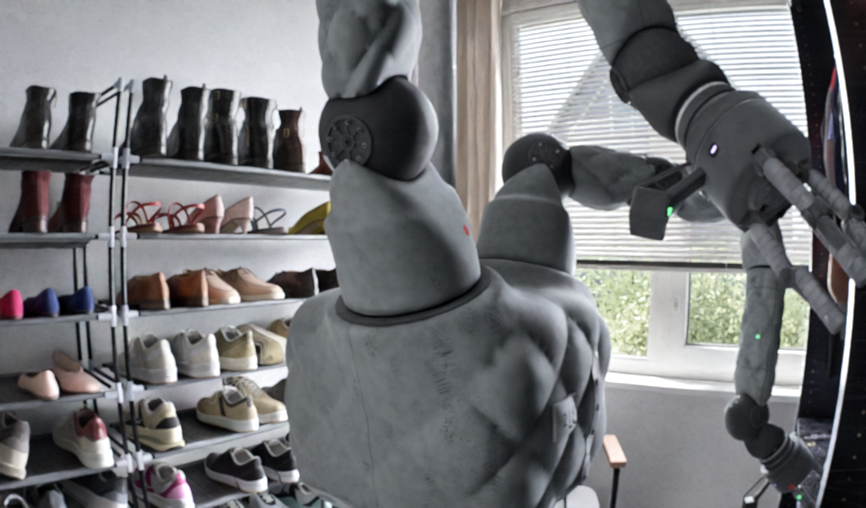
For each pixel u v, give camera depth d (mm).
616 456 1585
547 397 545
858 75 525
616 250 2035
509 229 745
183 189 1510
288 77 1814
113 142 1012
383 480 551
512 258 729
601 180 785
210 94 1247
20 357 1092
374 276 518
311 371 609
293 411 637
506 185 788
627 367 2094
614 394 2080
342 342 549
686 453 1893
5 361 1054
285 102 1811
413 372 514
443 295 527
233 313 1667
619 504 2047
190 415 1425
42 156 894
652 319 2036
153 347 1095
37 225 870
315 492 640
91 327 1272
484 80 2161
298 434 640
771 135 288
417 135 504
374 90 493
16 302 836
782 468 674
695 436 1876
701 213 796
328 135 503
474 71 2196
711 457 1832
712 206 788
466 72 2269
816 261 1345
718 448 1817
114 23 1267
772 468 693
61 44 1142
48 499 864
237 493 1283
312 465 618
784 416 1667
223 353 1287
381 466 555
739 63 1717
